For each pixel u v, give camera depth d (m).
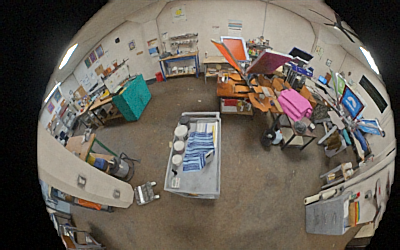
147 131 2.161
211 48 2.687
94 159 1.478
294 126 1.508
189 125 1.104
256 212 1.410
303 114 1.607
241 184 1.635
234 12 1.472
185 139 1.040
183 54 2.460
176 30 1.979
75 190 0.404
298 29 1.390
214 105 2.497
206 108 2.447
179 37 2.166
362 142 0.916
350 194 0.610
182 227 1.304
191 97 2.680
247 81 1.783
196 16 1.612
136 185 1.582
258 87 1.908
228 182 1.655
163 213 1.392
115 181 1.162
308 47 1.827
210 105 2.499
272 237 1.178
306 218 1.224
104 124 2.394
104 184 0.881
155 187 1.591
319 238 0.950
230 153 1.895
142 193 1.447
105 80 1.200
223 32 2.153
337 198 0.771
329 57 1.666
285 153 1.880
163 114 2.398
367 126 0.536
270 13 1.244
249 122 2.239
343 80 1.118
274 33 1.874
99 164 1.341
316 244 0.900
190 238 1.223
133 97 1.960
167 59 2.517
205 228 1.311
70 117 2.066
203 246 1.164
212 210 1.448
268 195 1.527
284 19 1.271
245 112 2.154
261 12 1.301
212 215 1.411
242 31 2.060
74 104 2.059
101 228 0.989
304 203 1.373
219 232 1.281
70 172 0.369
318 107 2.758
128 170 1.628
